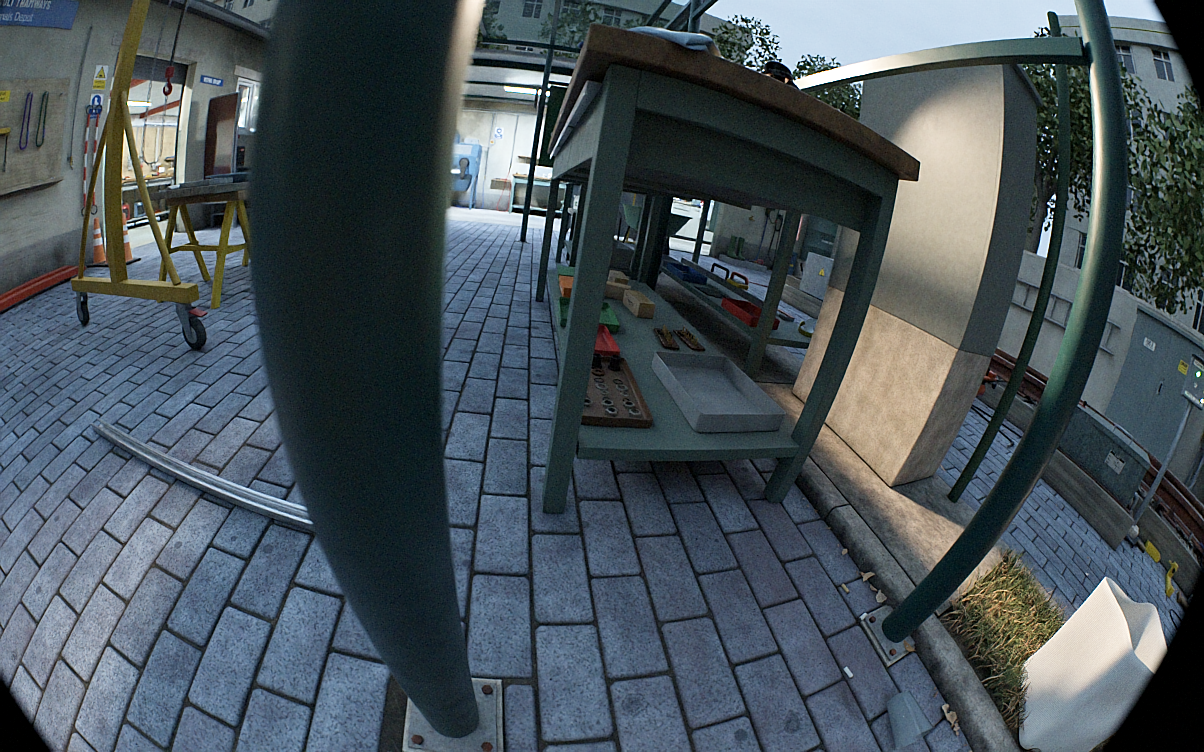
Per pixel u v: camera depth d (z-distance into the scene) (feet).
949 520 2.167
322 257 0.268
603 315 4.662
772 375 4.947
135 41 1.448
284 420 0.328
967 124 1.793
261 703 0.741
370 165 0.261
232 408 2.529
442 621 0.559
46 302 2.538
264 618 1.163
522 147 26.600
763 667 1.379
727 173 1.829
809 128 1.618
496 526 2.217
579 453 2.232
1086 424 2.079
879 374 3.059
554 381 4.191
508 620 1.615
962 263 2.101
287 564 1.513
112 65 3.346
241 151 11.080
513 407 3.582
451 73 0.288
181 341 3.224
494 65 15.579
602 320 4.472
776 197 1.901
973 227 1.948
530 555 2.070
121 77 1.529
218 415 2.381
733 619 1.705
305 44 0.193
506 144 26.371
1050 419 0.781
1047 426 0.792
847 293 2.149
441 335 0.432
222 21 7.420
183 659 0.677
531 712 1.148
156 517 1.278
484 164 26.766
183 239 8.879
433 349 0.402
